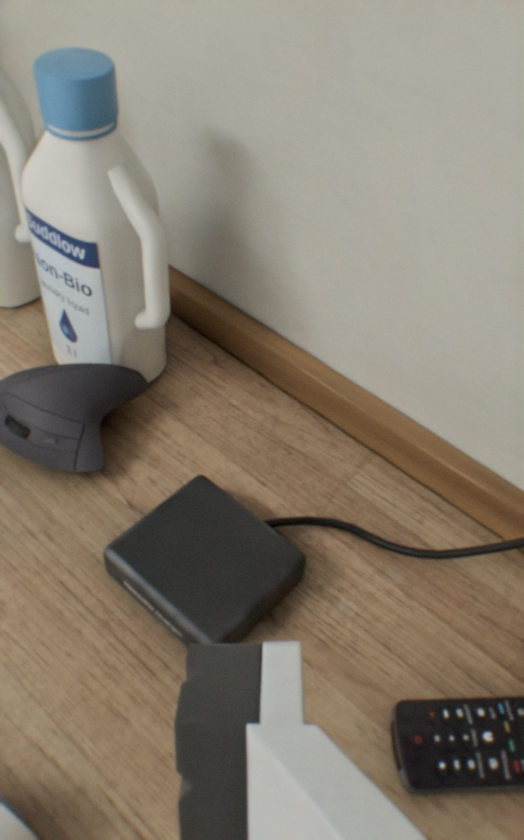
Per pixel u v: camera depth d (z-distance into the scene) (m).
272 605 0.473
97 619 0.470
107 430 0.577
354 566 0.509
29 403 0.527
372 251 0.507
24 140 0.555
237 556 0.474
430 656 0.468
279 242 0.566
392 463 0.579
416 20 0.400
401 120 0.439
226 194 0.578
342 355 0.585
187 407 0.599
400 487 0.558
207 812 0.086
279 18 0.459
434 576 0.508
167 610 0.448
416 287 0.497
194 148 0.575
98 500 0.532
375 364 0.564
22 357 0.625
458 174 0.432
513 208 0.419
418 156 0.443
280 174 0.528
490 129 0.404
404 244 0.485
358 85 0.446
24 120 0.570
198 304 0.645
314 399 0.604
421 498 0.553
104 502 0.531
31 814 0.393
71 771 0.409
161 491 0.541
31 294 0.666
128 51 0.568
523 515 0.512
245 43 0.487
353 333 0.563
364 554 0.516
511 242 0.431
